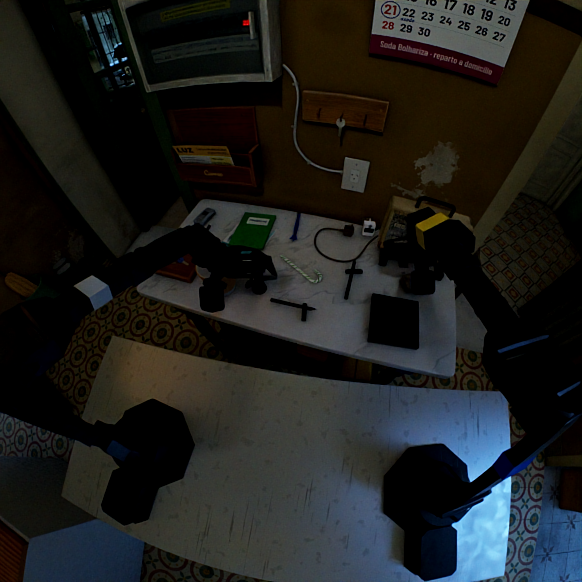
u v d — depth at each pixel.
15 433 1.059
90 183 1.344
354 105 0.518
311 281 0.733
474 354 1.412
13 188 0.938
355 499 0.426
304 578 0.337
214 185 0.900
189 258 0.783
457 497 0.284
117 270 0.284
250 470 0.460
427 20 0.304
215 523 0.396
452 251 0.325
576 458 0.803
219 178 0.775
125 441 0.361
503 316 0.246
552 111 0.345
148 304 1.615
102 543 0.598
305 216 0.884
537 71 0.296
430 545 0.325
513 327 0.227
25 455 0.998
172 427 0.493
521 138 0.434
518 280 1.715
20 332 0.168
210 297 0.437
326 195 0.814
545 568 0.658
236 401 0.538
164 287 0.733
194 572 0.804
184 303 0.703
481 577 0.298
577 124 1.459
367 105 0.509
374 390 0.549
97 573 0.516
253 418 0.519
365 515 0.407
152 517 0.389
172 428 0.492
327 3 0.331
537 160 0.457
